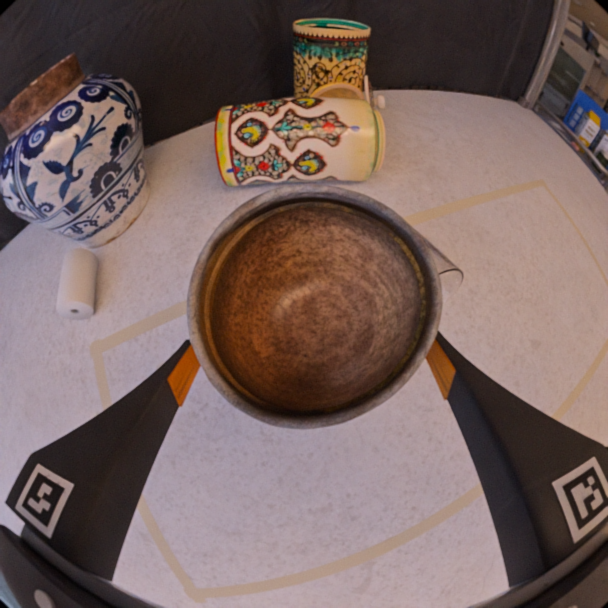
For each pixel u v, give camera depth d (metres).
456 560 0.193
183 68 0.329
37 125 0.141
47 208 0.207
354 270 0.138
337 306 0.144
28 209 0.190
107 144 0.217
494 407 0.058
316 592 0.188
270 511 0.230
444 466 0.243
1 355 0.276
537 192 0.404
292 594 0.187
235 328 0.126
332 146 0.289
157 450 0.068
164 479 0.238
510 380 0.275
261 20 0.293
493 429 0.053
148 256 0.337
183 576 0.188
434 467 0.244
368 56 0.434
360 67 0.321
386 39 0.388
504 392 0.062
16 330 0.295
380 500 0.233
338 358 0.135
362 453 0.253
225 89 0.417
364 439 0.258
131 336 0.296
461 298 0.315
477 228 0.356
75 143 0.180
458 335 0.297
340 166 0.312
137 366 0.284
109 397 0.268
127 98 0.217
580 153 0.621
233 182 0.334
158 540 0.206
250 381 0.111
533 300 0.314
